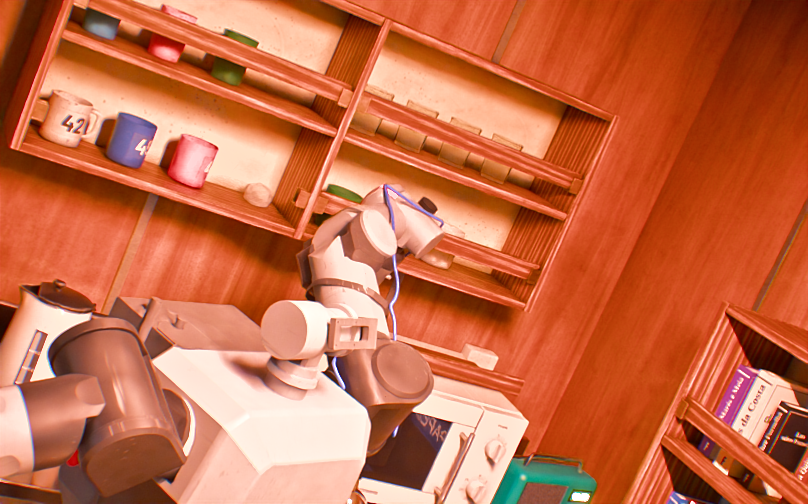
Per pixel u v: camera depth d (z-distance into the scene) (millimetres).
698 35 2889
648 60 2863
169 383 1357
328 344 1373
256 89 2519
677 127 2953
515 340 2991
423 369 1586
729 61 2912
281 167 2620
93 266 2553
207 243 2626
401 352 1586
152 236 2577
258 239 2664
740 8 2905
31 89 2195
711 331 2368
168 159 2526
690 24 2871
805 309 2478
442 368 2596
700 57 2911
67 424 1206
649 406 2800
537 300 2975
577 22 2765
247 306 2708
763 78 2790
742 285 2654
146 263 2592
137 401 1235
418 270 2600
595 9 2770
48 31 2216
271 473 1334
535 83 2552
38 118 2219
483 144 2564
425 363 1603
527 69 2759
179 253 2611
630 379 2886
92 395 1227
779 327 2323
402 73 2647
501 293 2720
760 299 2592
